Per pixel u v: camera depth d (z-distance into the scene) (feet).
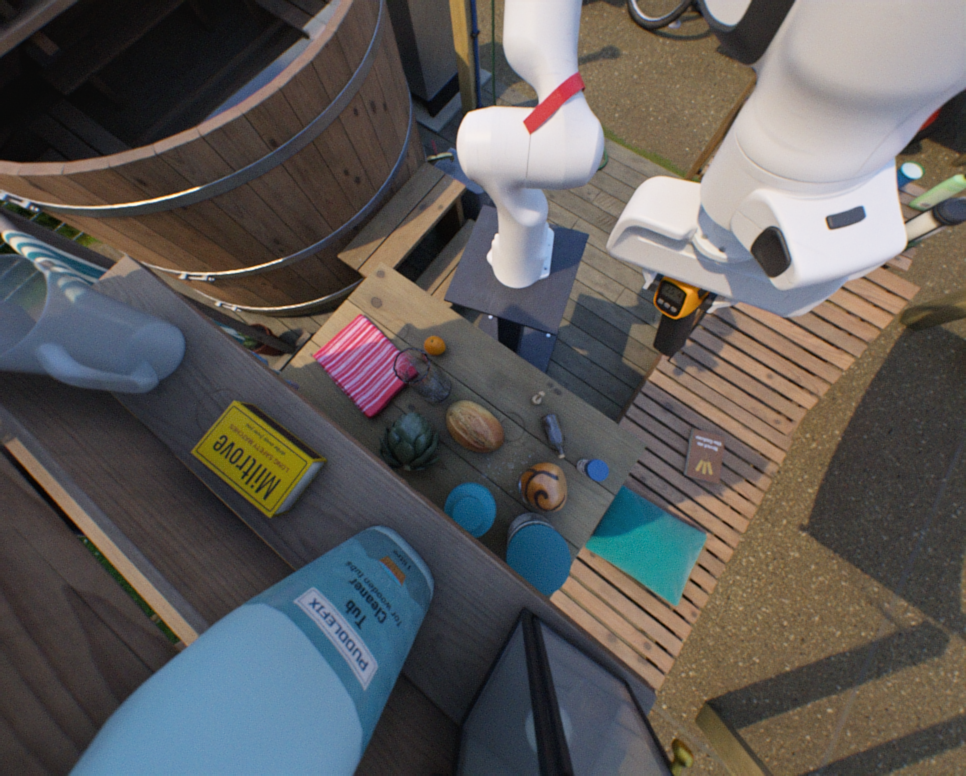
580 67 6.854
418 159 5.178
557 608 0.927
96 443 0.875
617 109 6.558
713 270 0.928
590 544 3.598
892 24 0.376
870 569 4.512
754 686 4.246
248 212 3.440
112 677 0.505
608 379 5.252
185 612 0.664
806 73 0.461
